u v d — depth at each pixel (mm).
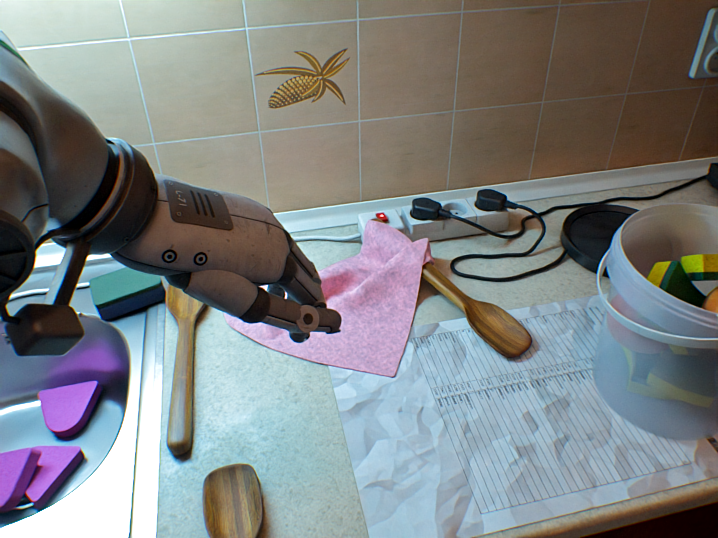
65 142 270
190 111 857
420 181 1018
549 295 865
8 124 224
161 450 665
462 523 595
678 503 617
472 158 1014
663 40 958
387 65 881
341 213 1011
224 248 353
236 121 881
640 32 940
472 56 902
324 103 895
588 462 648
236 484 622
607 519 601
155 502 615
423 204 944
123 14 760
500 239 973
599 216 995
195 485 631
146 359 773
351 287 876
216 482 621
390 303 848
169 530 592
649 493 617
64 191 276
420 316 833
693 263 629
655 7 919
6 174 209
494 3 860
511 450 661
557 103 985
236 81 846
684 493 618
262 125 894
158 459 655
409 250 862
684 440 667
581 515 601
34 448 823
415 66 892
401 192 1023
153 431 684
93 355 890
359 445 668
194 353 781
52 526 599
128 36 777
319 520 600
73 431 859
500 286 881
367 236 905
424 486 628
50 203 275
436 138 975
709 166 1133
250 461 654
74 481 807
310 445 670
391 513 604
